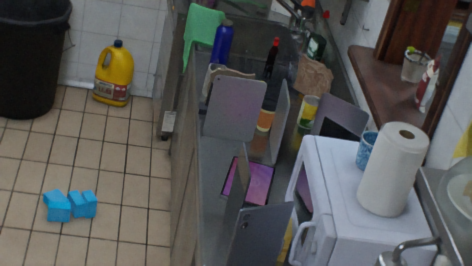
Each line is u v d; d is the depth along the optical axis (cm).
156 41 426.3
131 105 431.6
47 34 371.4
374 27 277.9
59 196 345.1
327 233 189.1
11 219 332.5
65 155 379.5
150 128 415.6
